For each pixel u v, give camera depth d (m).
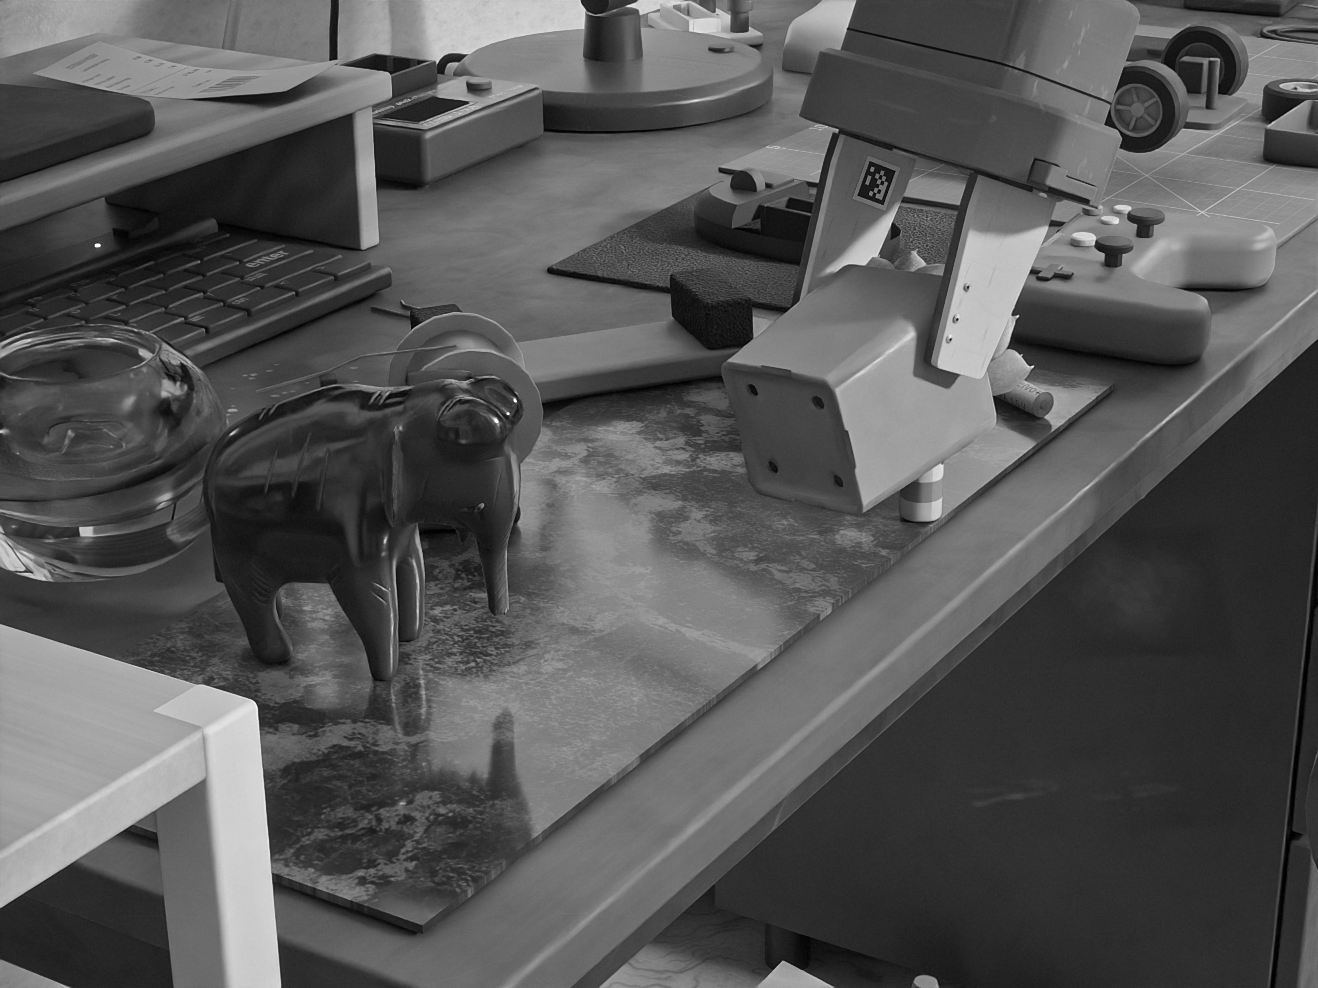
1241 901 1.651
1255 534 1.554
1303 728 1.585
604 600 0.796
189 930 0.537
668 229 1.187
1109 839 1.691
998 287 0.760
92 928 0.668
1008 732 1.705
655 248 1.158
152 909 0.643
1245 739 1.607
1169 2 1.695
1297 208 1.211
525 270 1.138
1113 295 1.012
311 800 0.677
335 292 1.076
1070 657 1.657
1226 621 1.585
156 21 1.313
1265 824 1.621
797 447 0.767
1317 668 1.565
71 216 1.230
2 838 0.473
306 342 1.047
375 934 0.622
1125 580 1.615
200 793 0.519
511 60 1.443
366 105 1.132
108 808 0.492
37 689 0.531
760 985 1.746
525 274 1.132
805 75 1.499
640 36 1.439
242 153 1.187
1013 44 0.732
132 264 1.101
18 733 0.512
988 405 0.785
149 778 0.501
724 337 0.977
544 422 0.945
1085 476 0.899
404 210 1.233
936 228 1.184
